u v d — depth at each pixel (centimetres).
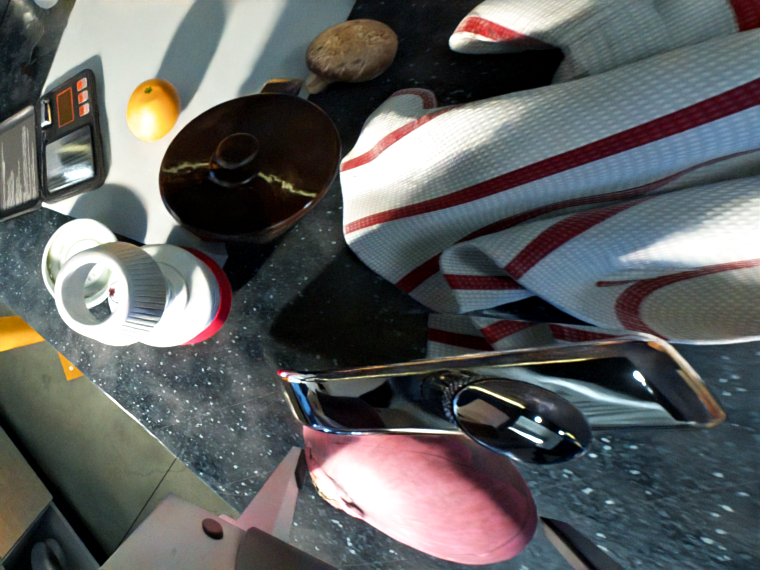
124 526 105.2
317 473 13.0
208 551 7.3
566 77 12.7
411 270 15.4
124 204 26.3
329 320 17.2
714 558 10.4
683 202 10.0
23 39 38.3
